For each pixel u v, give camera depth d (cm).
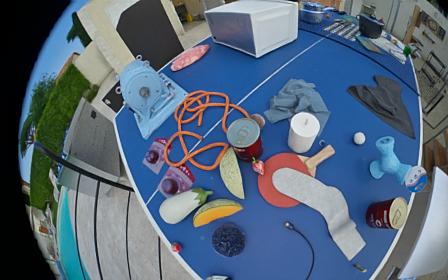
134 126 58.0
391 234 26.5
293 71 56.9
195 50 69.3
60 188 166.2
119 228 108.4
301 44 67.1
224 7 54.0
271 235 33.9
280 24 52.1
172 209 32.5
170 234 36.2
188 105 53.9
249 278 29.2
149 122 53.7
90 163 79.0
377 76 51.1
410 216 50.9
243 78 58.3
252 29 48.2
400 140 37.9
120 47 183.9
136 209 117.0
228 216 37.3
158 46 75.9
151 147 50.4
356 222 31.3
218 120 50.5
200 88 59.7
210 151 46.0
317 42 67.5
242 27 51.0
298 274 28.2
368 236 28.6
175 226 37.2
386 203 24.6
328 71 55.3
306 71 56.2
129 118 61.9
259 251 32.4
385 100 44.2
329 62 58.1
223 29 61.1
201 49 70.8
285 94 47.2
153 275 85.6
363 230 29.8
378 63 57.2
